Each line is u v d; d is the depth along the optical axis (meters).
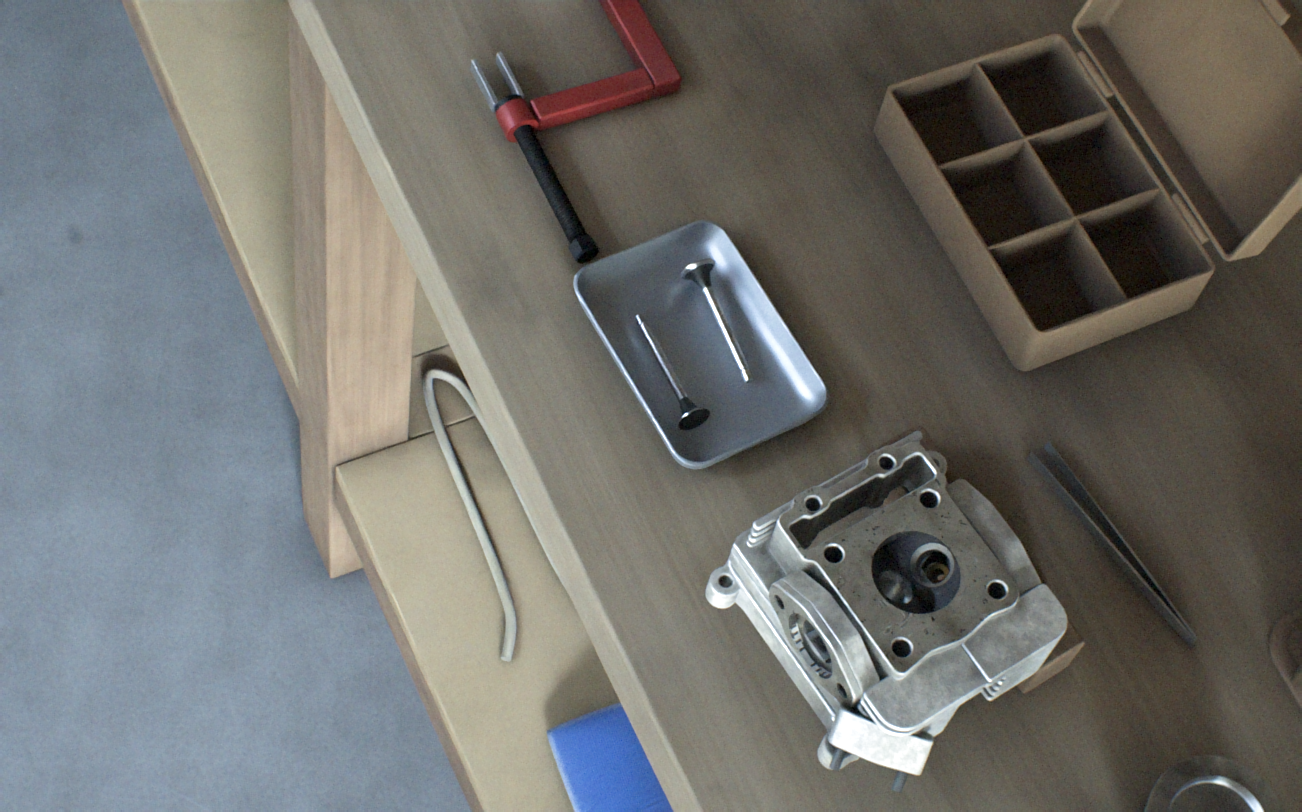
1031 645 0.946
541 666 1.727
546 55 1.169
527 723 1.702
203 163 1.927
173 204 2.155
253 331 2.096
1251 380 1.121
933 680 0.932
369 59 1.154
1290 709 1.031
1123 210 1.129
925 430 1.049
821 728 0.999
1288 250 1.165
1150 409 1.105
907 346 1.106
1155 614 1.048
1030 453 1.077
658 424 1.049
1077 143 1.164
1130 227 1.153
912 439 0.989
